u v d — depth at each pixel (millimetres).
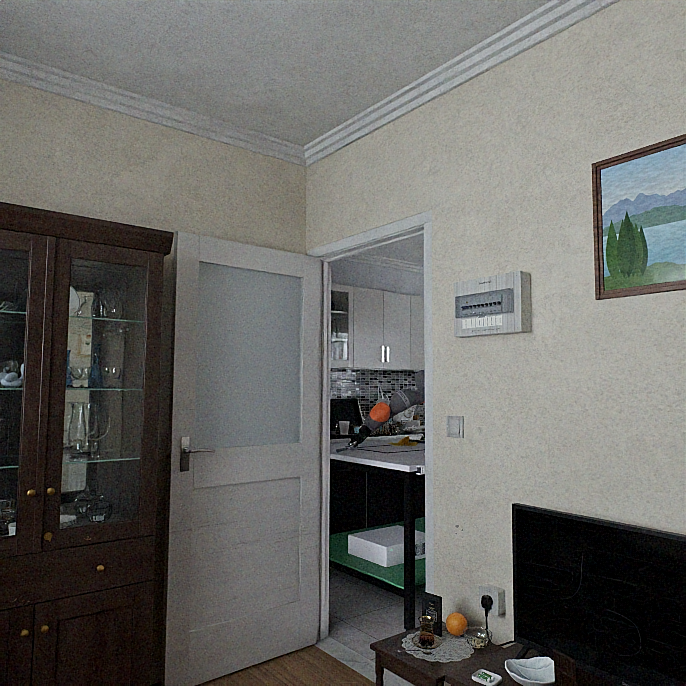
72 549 1977
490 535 2084
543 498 1923
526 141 2051
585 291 1844
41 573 1914
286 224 3080
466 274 2238
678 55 1656
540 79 2019
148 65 2325
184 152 2745
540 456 1940
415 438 4659
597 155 1836
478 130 2228
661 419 1640
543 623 1734
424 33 2104
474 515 2146
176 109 2658
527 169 2042
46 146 2373
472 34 2108
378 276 5705
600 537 1609
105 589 2042
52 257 1986
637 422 1693
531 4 1942
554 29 1962
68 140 2427
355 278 5520
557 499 1883
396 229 2575
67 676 1952
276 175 3059
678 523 1591
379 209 2672
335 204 2950
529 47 2052
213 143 2842
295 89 2505
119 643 2061
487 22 2039
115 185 2536
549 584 1725
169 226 2678
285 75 2393
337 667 2664
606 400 1770
